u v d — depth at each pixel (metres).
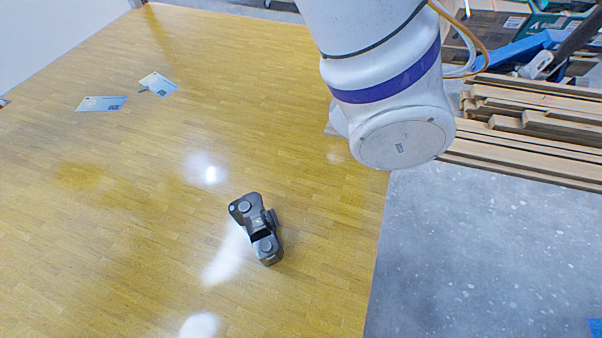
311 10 0.241
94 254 0.499
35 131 0.698
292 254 0.484
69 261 0.493
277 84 0.775
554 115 1.355
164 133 0.676
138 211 0.548
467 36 0.276
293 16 2.500
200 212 0.541
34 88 0.807
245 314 0.431
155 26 1.006
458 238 1.210
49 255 0.502
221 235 0.511
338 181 0.572
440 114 0.305
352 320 0.420
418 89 0.294
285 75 0.799
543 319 1.018
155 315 0.435
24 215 0.554
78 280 0.473
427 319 1.031
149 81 0.805
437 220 1.265
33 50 0.834
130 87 0.793
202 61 0.859
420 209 1.301
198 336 0.416
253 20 1.005
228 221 0.527
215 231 0.516
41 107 0.754
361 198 0.546
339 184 0.568
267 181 0.579
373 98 0.297
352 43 0.253
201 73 0.821
